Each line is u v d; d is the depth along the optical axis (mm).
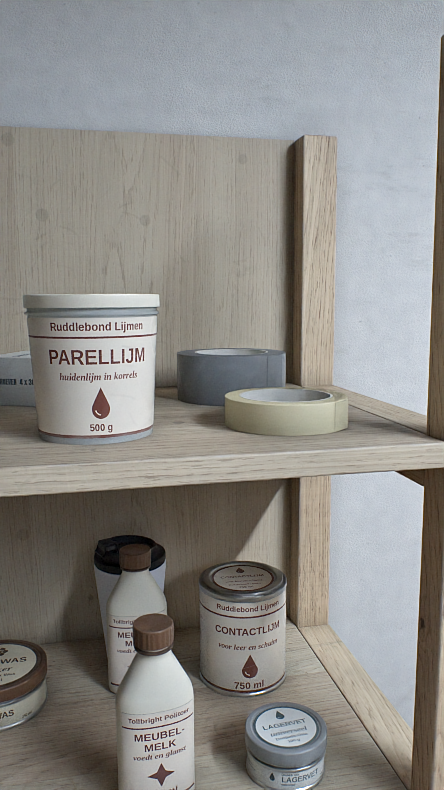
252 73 786
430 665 528
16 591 805
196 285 801
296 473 467
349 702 698
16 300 758
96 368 476
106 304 468
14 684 655
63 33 734
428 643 530
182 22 761
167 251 788
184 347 808
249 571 757
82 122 752
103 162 757
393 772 592
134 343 488
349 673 752
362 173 834
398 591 931
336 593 909
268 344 832
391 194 846
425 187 855
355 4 802
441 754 529
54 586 814
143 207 774
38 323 481
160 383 808
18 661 698
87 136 750
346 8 800
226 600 695
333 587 907
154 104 767
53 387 484
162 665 535
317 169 780
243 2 772
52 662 778
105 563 744
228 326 817
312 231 789
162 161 772
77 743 634
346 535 900
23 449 473
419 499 918
